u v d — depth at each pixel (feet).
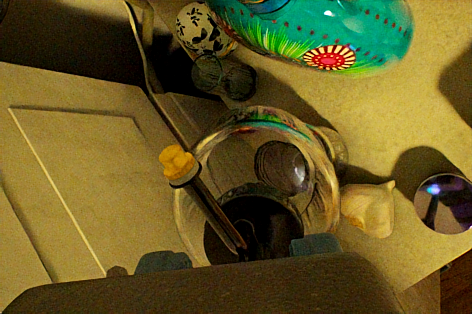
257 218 0.519
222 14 1.213
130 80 3.087
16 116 1.120
